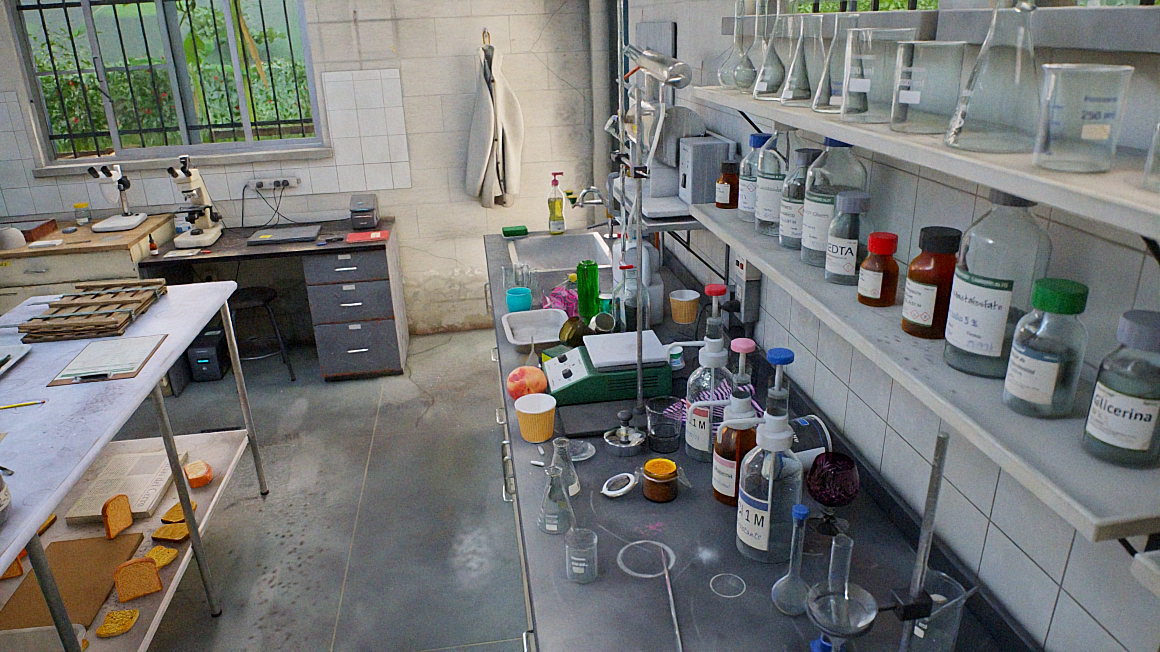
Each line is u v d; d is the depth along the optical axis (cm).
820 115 116.6
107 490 259.1
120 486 261.4
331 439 350.4
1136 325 68.9
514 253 301.7
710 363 149.3
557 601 119.6
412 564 266.7
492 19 408.8
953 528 119.8
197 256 370.7
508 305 234.6
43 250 354.2
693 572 124.9
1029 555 102.4
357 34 401.4
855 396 149.3
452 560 268.1
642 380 179.4
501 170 425.3
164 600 211.2
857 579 121.7
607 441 160.0
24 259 356.1
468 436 349.5
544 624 115.0
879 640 109.4
